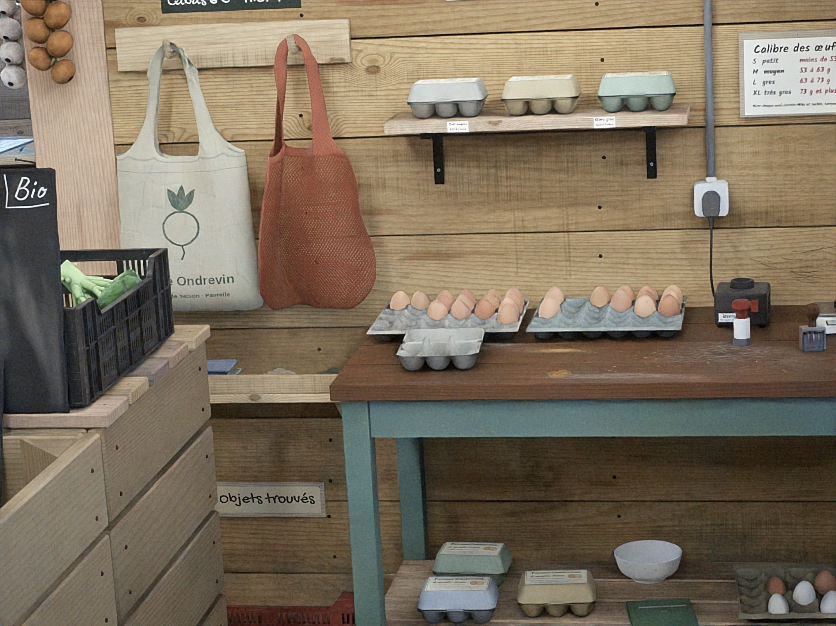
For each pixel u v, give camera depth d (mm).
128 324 3455
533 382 3581
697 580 4050
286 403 4303
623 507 4229
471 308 4048
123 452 3314
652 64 4006
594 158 4069
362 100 4120
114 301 3400
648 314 3932
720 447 4164
